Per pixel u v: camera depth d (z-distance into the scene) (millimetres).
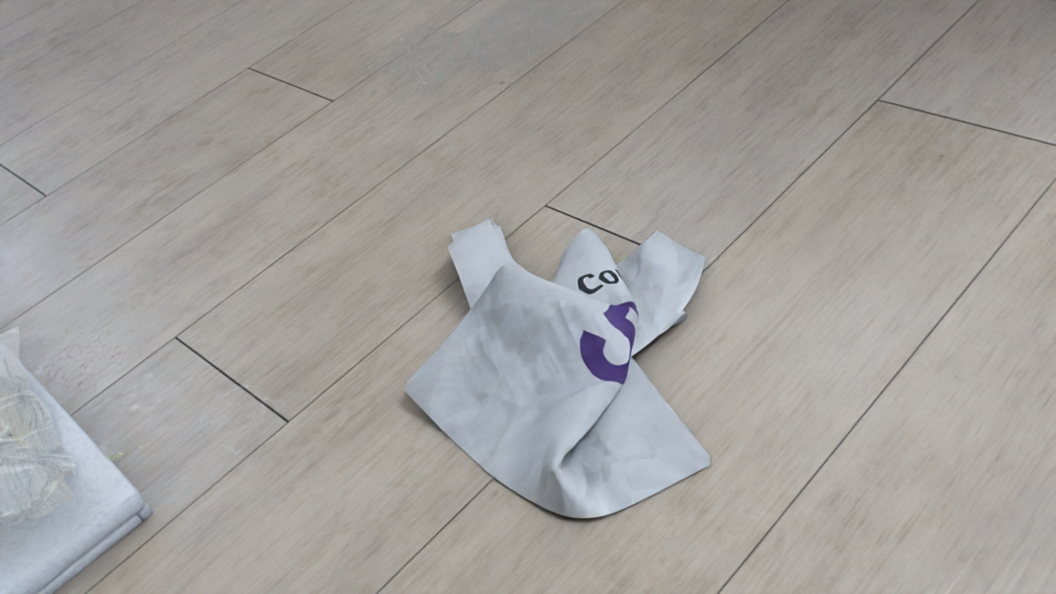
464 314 871
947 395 703
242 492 779
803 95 996
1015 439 666
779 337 775
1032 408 680
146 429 854
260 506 765
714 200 909
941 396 703
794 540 648
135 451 838
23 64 1471
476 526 709
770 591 626
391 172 1056
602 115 1047
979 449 666
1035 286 756
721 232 876
